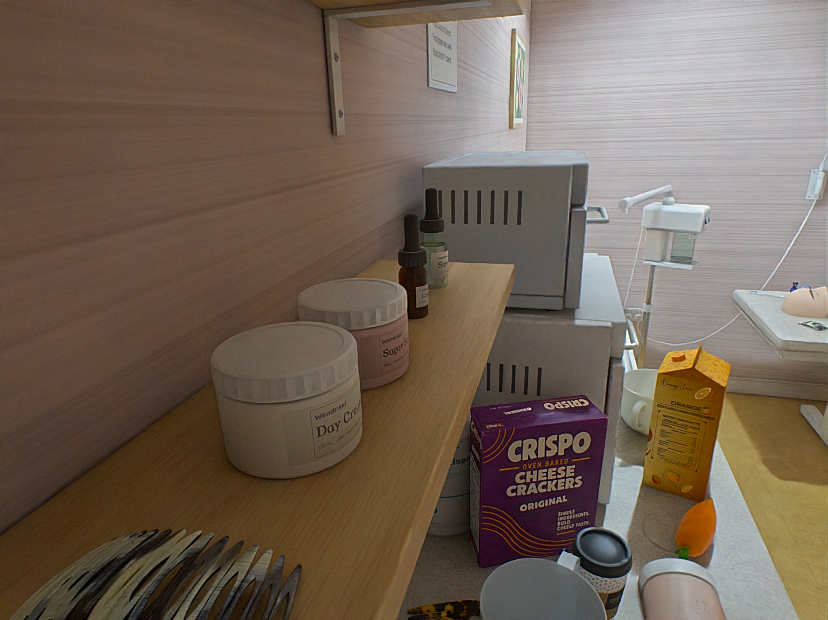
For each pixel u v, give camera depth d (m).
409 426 0.290
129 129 0.275
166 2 0.295
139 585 0.172
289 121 0.432
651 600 0.610
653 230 2.422
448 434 0.282
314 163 0.479
